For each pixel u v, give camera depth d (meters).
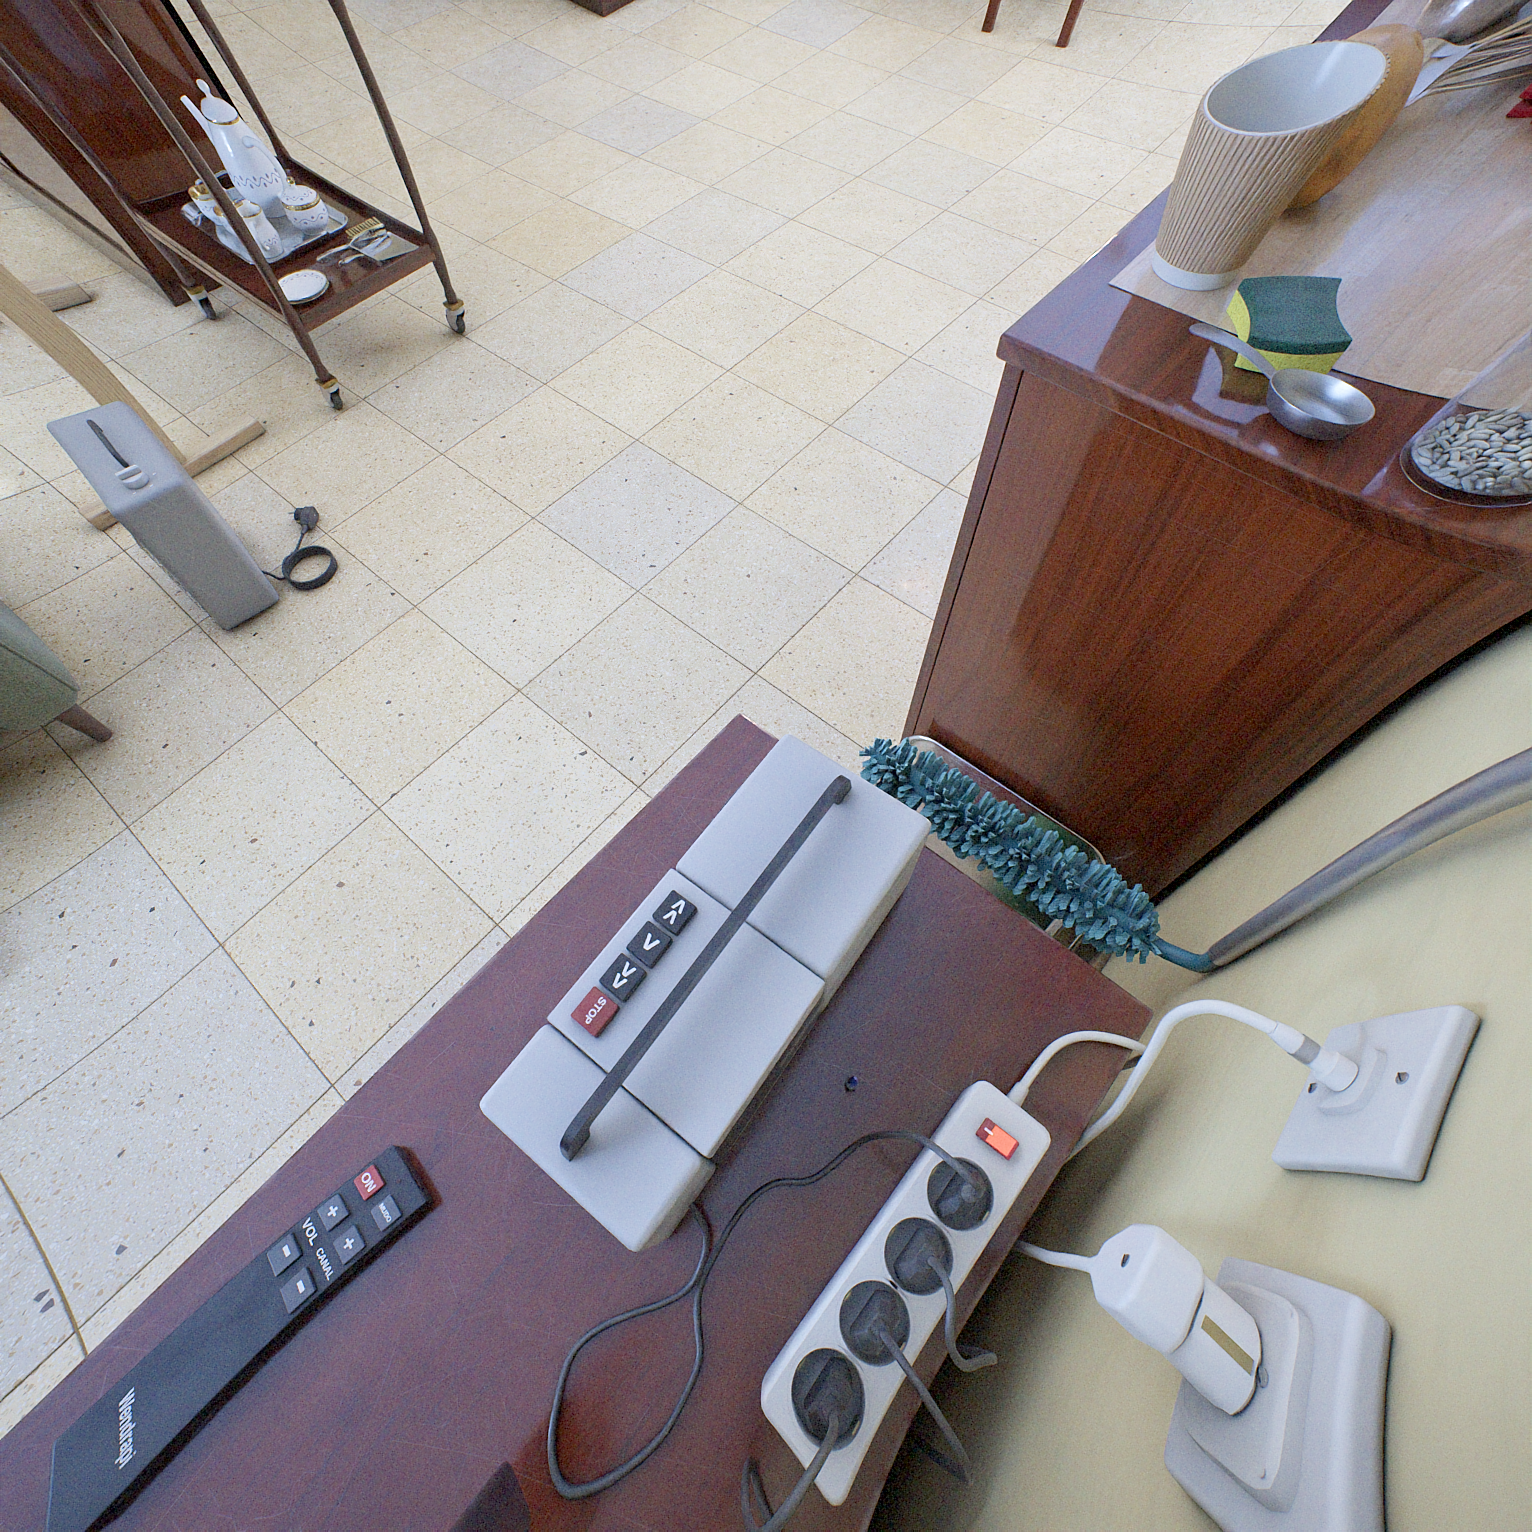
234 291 1.912
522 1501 0.406
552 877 1.374
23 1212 1.164
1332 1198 0.343
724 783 0.673
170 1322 0.503
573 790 1.457
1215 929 0.768
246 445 1.971
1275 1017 0.502
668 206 2.467
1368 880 0.512
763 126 2.717
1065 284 0.712
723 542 1.754
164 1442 0.469
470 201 2.530
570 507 1.822
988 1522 0.449
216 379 2.111
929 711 1.170
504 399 2.020
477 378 2.067
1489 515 0.555
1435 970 0.384
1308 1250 0.337
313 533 1.808
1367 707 0.689
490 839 1.414
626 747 1.500
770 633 1.624
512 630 1.649
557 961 0.602
